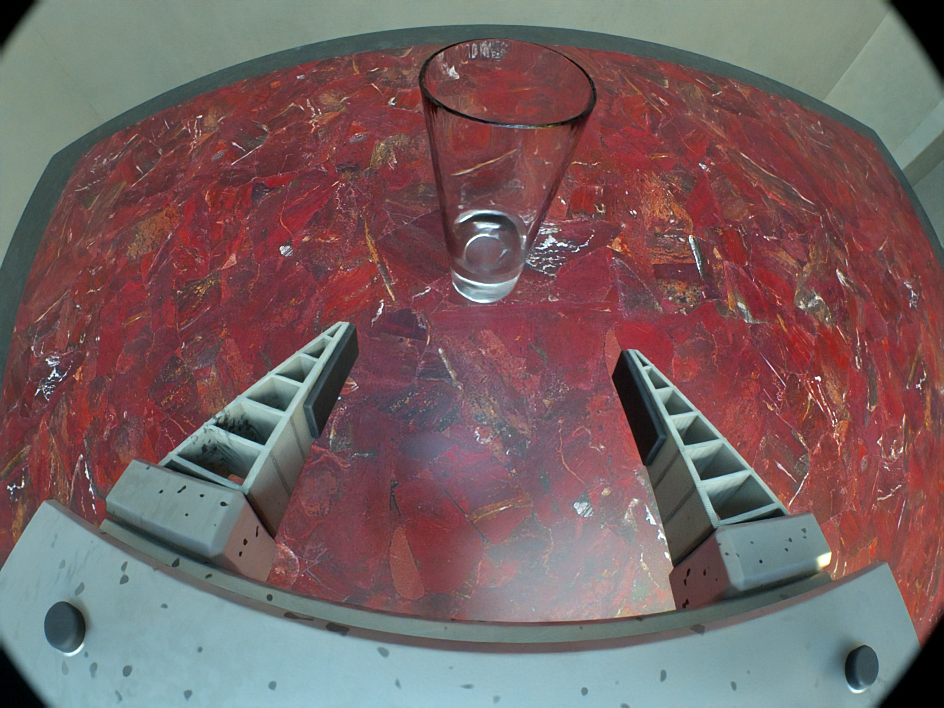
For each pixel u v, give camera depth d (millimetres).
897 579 148
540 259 238
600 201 255
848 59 407
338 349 86
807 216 268
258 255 238
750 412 206
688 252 244
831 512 180
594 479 195
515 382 212
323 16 466
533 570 179
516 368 215
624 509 190
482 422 205
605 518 188
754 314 229
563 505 191
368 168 262
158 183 268
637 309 228
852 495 182
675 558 56
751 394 210
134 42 364
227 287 230
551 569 180
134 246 244
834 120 358
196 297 228
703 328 225
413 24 517
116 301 228
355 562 179
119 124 316
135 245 245
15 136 261
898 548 159
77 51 305
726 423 204
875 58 401
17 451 180
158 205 258
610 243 243
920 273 263
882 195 306
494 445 201
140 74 435
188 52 442
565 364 216
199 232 246
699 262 241
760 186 275
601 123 286
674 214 255
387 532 185
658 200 258
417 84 299
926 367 217
